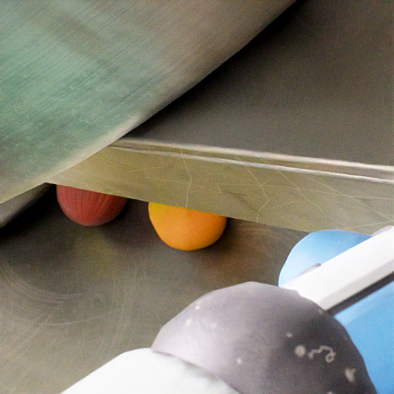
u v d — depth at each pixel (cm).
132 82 20.5
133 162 24.1
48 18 18.2
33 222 91.7
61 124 20.8
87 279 81.4
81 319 78.6
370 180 17.9
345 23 20.4
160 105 21.6
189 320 6.1
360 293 6.4
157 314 73.5
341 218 20.6
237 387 5.6
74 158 22.1
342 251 11.6
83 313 78.9
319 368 5.9
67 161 22.1
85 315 78.6
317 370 5.8
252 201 22.4
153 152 22.7
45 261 86.6
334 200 19.8
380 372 6.2
